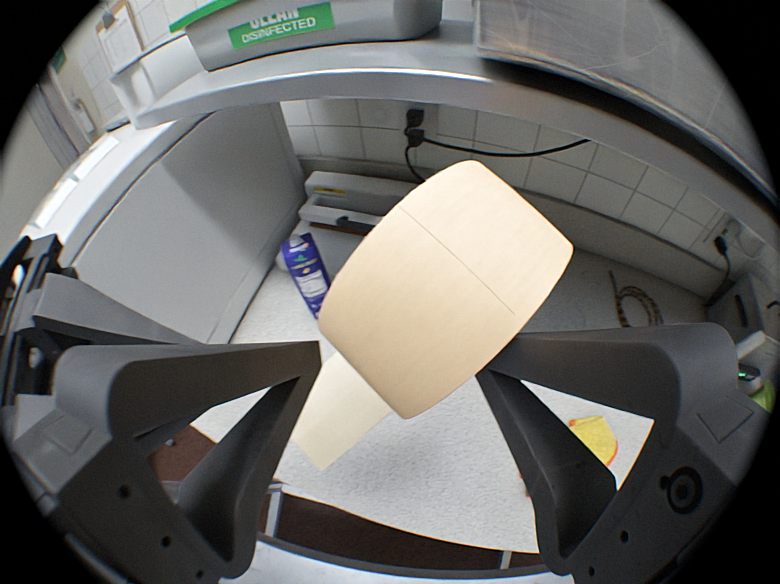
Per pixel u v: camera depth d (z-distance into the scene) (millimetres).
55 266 78
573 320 461
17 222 817
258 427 64
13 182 683
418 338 69
